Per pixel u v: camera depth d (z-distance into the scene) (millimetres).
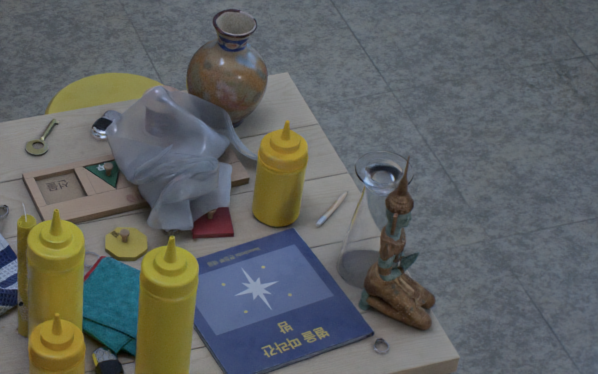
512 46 3535
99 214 2356
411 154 3268
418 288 2227
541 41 3551
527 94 3416
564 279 3022
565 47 3537
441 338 2207
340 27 3570
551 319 2947
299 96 2576
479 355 2880
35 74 3425
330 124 3330
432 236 3097
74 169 2419
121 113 2535
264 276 2272
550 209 3160
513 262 3051
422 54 3507
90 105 2905
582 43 3549
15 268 2278
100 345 2183
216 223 2348
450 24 3588
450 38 3551
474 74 3461
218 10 3604
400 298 2199
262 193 2326
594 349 2897
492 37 3557
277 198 2317
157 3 3618
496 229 3115
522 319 2946
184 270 1983
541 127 3339
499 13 3622
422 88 3422
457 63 3487
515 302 2976
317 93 3402
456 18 3604
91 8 3598
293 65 3468
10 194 2395
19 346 2178
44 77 3418
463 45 3533
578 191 3200
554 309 2966
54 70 3436
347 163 3243
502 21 3600
